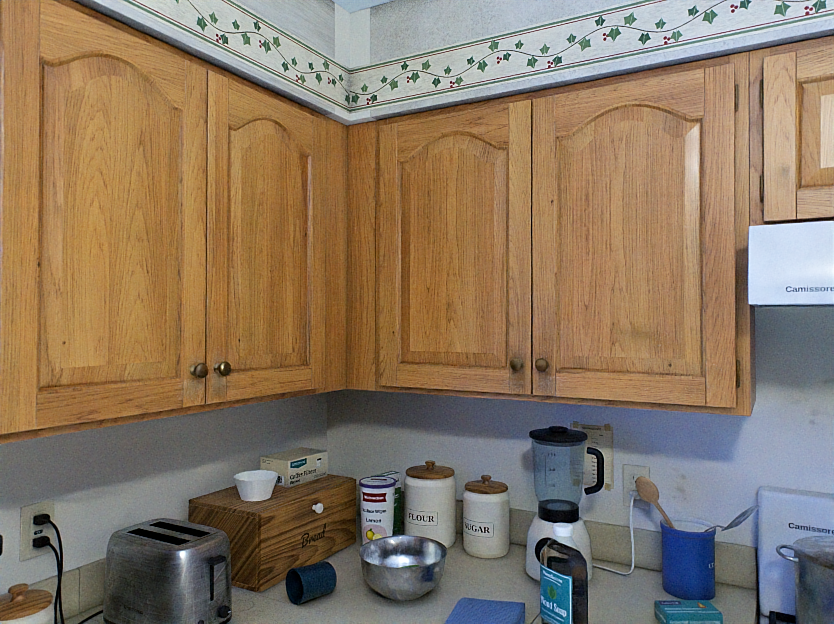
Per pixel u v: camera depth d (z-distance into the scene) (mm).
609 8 1453
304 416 2141
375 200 1795
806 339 1542
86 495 1471
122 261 1192
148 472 1614
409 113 1741
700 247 1367
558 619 1314
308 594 1467
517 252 1561
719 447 1631
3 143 1012
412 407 2076
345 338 1831
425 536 1825
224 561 1337
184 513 1710
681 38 1377
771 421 1575
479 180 1617
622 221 1441
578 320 1486
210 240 1372
